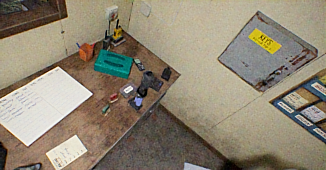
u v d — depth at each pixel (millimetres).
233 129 1532
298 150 1273
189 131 1930
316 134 1087
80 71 1095
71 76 1056
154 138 1794
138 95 956
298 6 810
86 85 1055
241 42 974
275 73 952
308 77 957
